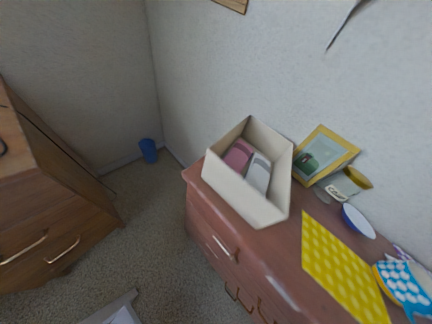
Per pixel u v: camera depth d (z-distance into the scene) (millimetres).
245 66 443
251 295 425
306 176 400
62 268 539
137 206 915
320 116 367
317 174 374
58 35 480
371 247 335
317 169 375
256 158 372
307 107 378
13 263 367
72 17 483
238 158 341
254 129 424
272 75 401
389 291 251
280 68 379
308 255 254
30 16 418
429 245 339
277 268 218
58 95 565
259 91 451
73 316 549
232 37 428
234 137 385
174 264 778
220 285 789
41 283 493
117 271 678
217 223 315
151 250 783
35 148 345
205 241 528
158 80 871
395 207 349
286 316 292
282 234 266
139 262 730
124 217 845
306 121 397
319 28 294
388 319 227
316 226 314
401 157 301
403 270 240
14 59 437
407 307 228
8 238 323
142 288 670
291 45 339
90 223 524
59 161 439
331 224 339
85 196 455
